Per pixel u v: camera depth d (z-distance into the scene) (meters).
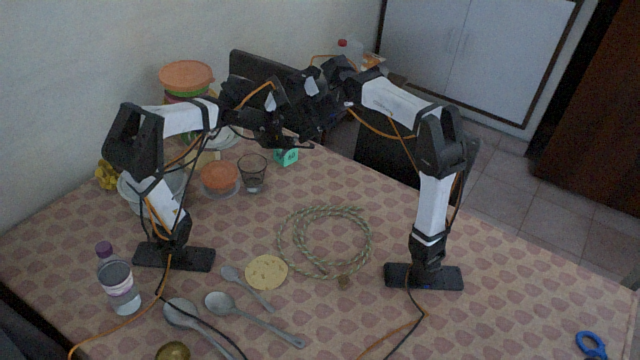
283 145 1.247
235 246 1.214
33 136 1.213
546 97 2.512
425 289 1.156
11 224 1.268
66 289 1.090
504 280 1.193
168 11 1.416
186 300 1.080
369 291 1.142
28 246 1.171
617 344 1.082
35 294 1.076
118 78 1.364
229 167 1.271
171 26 1.451
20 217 1.282
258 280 1.138
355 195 1.381
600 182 2.415
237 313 1.060
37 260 1.143
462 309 1.122
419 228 1.065
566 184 2.535
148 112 0.868
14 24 1.057
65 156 1.323
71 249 1.173
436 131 0.893
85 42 1.226
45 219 1.237
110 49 1.299
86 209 1.272
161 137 0.875
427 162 0.928
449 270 1.190
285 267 1.172
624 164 2.292
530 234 2.321
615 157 2.299
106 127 1.403
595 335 1.085
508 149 2.786
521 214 2.419
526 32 2.365
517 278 1.200
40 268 1.127
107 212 1.270
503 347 1.057
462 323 1.095
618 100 2.150
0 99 1.101
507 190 2.547
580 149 2.383
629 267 2.210
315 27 2.202
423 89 2.889
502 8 2.363
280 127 1.185
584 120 2.292
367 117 1.502
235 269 1.153
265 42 1.911
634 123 2.163
